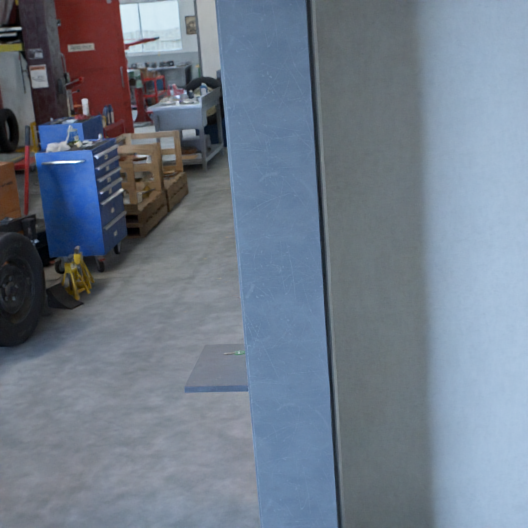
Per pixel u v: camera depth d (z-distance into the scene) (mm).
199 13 14965
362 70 1800
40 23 10480
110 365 5247
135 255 7720
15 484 3944
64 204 7098
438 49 1771
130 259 7601
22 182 12020
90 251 7179
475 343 1926
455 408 1972
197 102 11684
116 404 4697
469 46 1763
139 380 4991
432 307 1916
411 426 1996
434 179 1842
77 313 6261
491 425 1973
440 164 1832
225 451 4092
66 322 6086
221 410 4525
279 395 1731
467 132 1808
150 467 3999
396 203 1865
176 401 4675
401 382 1971
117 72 15337
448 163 1829
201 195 10144
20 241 5656
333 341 1917
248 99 1584
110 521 3587
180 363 5192
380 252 1897
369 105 1817
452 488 2025
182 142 12476
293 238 1643
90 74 15402
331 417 1732
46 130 9125
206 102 11751
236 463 3974
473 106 1793
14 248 5596
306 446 1753
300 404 1731
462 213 1854
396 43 1778
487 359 1933
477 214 1851
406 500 2047
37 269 5852
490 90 1781
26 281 5828
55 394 4890
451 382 1957
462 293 1900
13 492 3876
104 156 7261
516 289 1883
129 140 10227
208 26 15005
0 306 5543
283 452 1763
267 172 1615
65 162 6928
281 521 1805
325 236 1682
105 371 5161
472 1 1740
